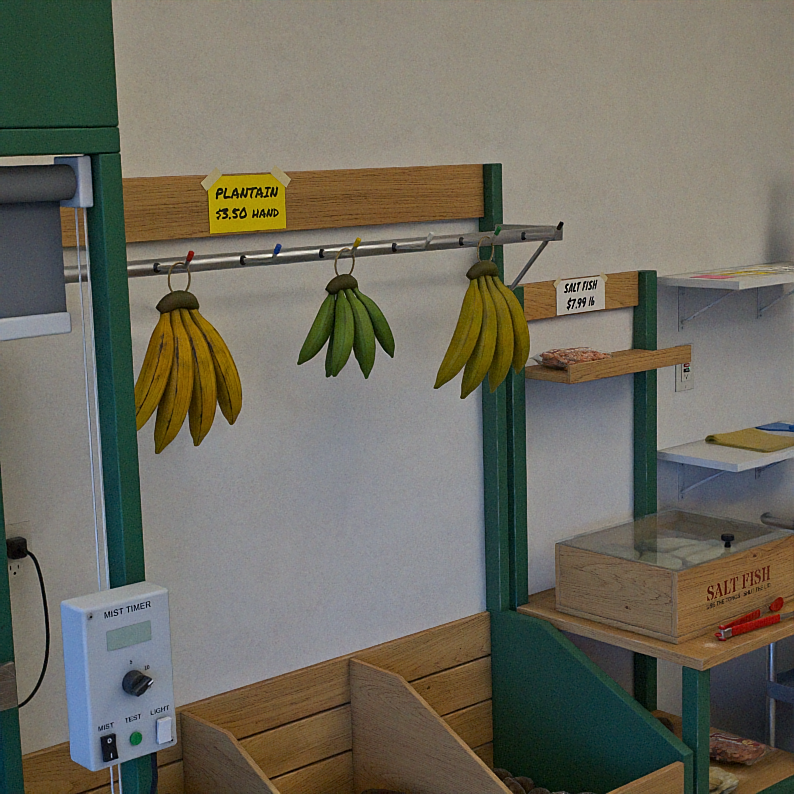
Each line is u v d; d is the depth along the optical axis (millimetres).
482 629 3255
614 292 3425
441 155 3058
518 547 3269
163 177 2601
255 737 2871
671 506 3683
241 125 2726
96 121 1743
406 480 3088
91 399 2580
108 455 1825
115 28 2536
